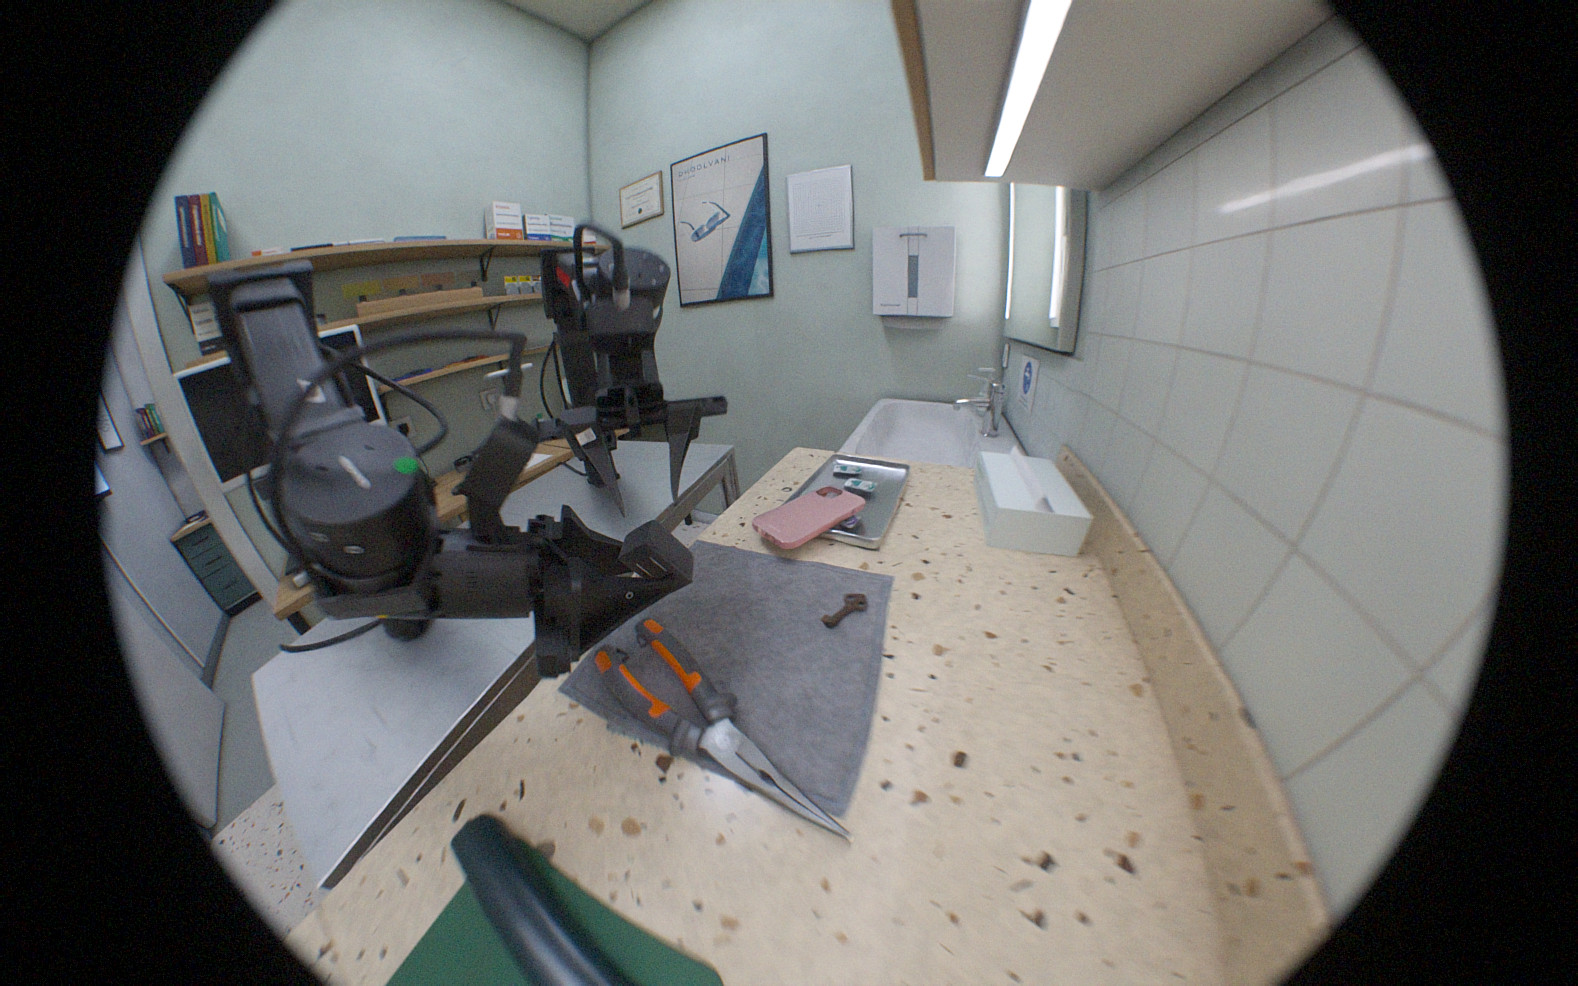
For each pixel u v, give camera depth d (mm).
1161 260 230
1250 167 93
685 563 239
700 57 909
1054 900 86
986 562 368
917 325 1109
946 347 1155
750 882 119
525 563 155
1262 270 112
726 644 282
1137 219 258
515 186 1017
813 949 86
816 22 734
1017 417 878
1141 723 165
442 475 1018
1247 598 125
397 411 827
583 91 1082
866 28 704
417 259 754
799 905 107
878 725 212
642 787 166
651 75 996
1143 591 240
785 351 1396
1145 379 283
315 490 66
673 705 225
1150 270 253
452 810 115
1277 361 112
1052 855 109
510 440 140
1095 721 179
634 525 505
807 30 759
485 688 228
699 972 71
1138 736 157
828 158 997
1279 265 96
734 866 127
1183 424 219
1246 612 123
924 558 385
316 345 113
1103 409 386
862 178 995
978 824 138
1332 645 58
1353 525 60
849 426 1432
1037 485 376
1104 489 367
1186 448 214
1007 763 170
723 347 1494
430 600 128
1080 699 199
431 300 797
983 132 263
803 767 184
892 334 1210
